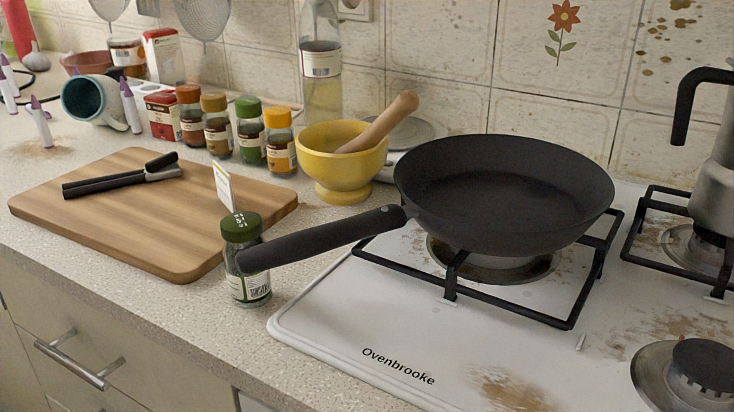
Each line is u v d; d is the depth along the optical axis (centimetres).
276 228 72.8
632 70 78.4
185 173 83.2
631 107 80.6
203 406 60.8
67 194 76.1
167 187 79.4
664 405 45.9
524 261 63.4
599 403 46.4
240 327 56.5
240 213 57.2
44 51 154.8
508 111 90.9
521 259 62.9
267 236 71.2
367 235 54.3
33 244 70.3
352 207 77.3
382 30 97.0
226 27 116.4
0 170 89.1
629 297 58.2
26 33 140.2
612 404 46.3
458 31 89.6
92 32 142.0
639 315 55.8
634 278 61.0
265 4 108.3
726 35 70.8
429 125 95.8
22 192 78.6
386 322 55.4
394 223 55.3
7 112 112.4
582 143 86.7
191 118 91.9
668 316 55.6
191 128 92.7
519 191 68.0
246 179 81.2
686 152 79.2
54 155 93.9
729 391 43.8
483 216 63.0
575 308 53.5
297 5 104.3
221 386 56.4
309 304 57.9
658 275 61.4
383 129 71.5
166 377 62.8
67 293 66.2
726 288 56.6
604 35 78.4
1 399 109.8
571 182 67.1
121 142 98.3
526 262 63.7
